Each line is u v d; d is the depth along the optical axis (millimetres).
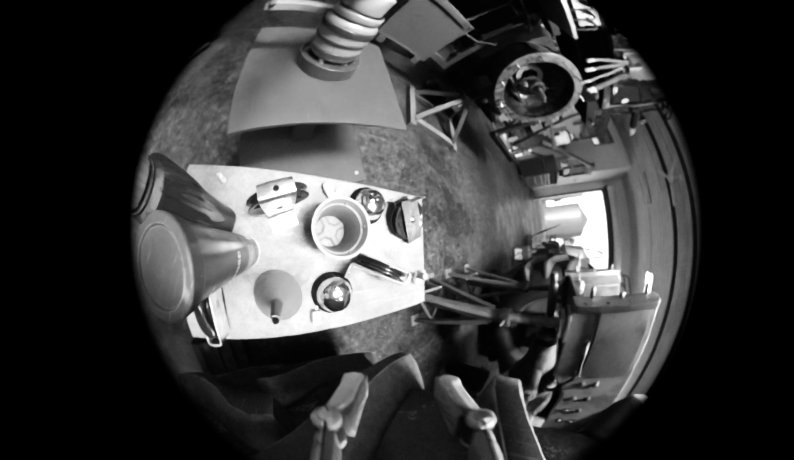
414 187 1165
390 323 926
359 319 310
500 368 1459
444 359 1280
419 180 1208
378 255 361
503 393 129
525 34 382
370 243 349
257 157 469
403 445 84
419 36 416
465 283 1574
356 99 373
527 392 425
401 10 259
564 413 219
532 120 945
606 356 211
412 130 1202
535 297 1350
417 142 1231
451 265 1414
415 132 1226
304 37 202
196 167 93
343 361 364
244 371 181
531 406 400
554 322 447
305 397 161
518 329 1558
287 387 152
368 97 403
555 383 463
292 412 104
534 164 4117
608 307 255
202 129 211
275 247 214
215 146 300
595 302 319
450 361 1348
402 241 412
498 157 3011
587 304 332
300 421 90
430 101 1342
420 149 1249
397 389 214
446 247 1379
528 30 338
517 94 833
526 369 609
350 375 59
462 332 1511
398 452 71
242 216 173
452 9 239
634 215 2896
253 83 156
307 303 242
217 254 54
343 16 122
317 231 269
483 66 745
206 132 237
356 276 319
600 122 2377
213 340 71
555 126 3665
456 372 1307
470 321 742
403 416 146
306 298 242
